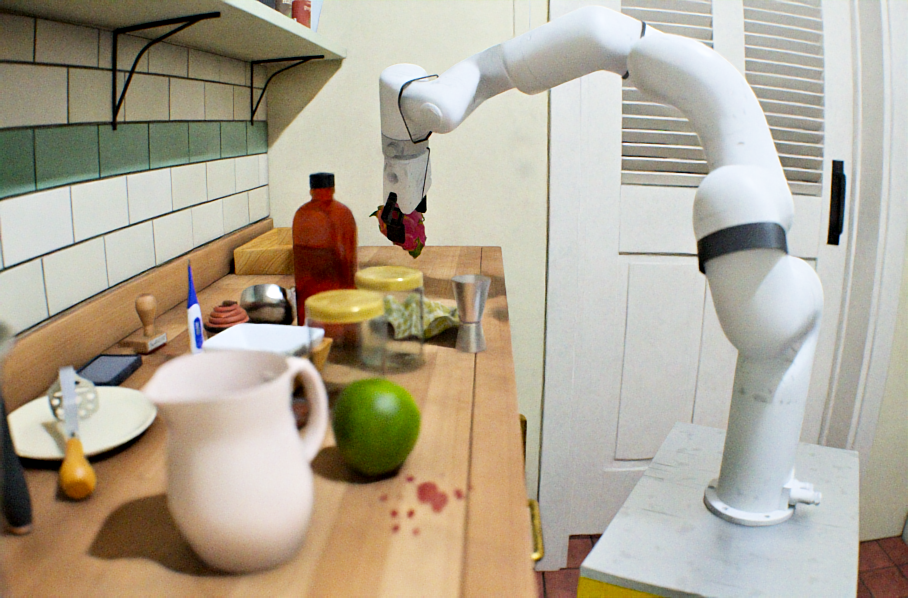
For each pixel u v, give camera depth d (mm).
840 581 607
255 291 858
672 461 914
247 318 819
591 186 1688
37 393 650
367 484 511
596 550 715
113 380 680
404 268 778
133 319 893
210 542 374
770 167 680
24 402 624
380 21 1448
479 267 1317
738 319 648
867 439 1661
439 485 511
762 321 630
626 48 793
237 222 1353
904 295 1565
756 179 625
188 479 370
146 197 943
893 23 1356
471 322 815
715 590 626
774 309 621
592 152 1665
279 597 371
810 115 1631
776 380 705
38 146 650
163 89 966
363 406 500
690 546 709
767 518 733
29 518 401
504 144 1516
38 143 649
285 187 1558
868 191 1567
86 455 508
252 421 371
